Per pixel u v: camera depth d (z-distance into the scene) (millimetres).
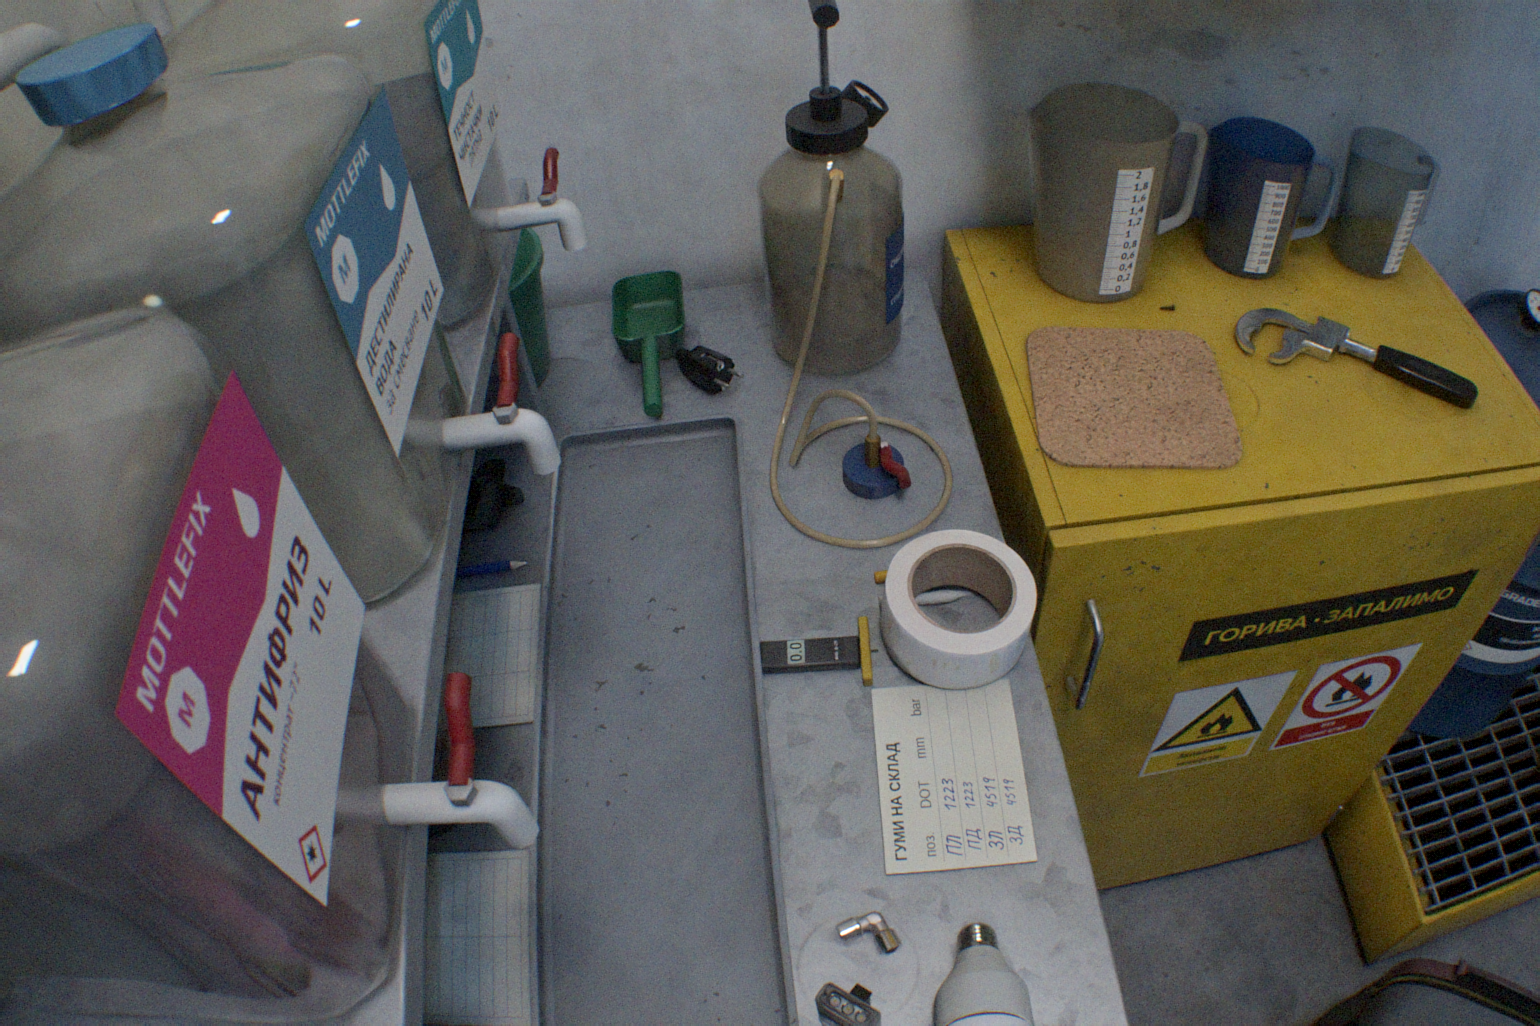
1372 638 1017
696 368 970
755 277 1127
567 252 1063
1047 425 887
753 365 1014
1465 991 1014
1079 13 923
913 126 1007
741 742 735
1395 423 891
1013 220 1112
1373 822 1374
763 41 913
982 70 965
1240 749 1169
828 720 750
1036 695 759
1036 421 893
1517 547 933
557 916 642
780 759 729
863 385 990
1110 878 1459
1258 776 1250
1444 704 1346
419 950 375
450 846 678
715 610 814
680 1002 604
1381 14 927
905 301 1078
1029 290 1023
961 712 748
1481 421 894
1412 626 1015
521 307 910
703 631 801
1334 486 839
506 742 737
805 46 923
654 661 782
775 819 677
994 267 1050
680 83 934
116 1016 323
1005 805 697
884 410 967
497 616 811
